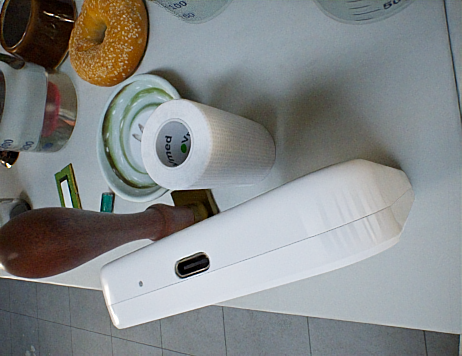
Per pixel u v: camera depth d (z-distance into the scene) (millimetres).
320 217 51
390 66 173
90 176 306
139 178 257
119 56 255
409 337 821
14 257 120
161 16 262
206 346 1149
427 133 164
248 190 218
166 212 191
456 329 156
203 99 238
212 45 235
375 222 51
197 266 71
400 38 171
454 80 159
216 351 1127
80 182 314
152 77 233
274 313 1016
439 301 160
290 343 986
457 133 157
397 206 64
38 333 1721
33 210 133
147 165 163
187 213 210
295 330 979
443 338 783
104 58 257
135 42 255
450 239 158
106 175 259
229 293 59
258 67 215
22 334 1807
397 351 834
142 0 274
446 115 160
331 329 923
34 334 1742
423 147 165
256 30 216
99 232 147
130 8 253
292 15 203
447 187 159
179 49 251
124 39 251
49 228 128
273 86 209
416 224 166
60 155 332
